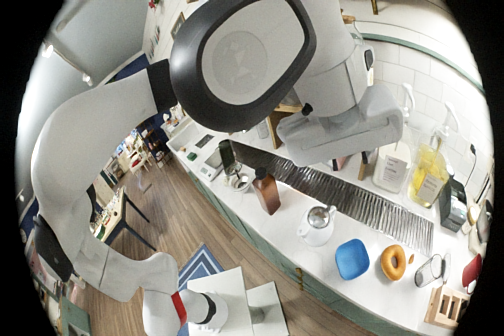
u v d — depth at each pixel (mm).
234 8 51
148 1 883
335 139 193
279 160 745
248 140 979
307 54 77
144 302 243
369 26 302
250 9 55
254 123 108
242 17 56
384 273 257
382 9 210
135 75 129
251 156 855
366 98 143
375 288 256
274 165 807
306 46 72
